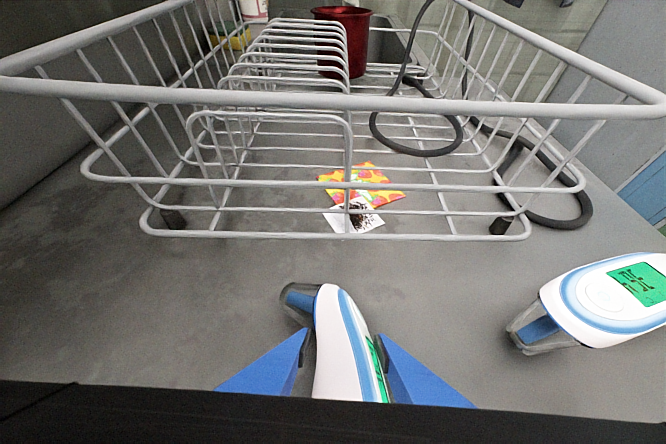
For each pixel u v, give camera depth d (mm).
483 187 155
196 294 181
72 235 210
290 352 106
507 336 171
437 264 207
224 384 77
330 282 192
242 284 188
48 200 234
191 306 175
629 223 249
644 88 137
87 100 293
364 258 208
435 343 166
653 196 911
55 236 208
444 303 185
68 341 157
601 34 948
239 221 228
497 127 253
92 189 247
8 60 121
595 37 969
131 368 149
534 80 1121
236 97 111
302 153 304
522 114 118
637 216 256
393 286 192
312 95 112
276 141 319
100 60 309
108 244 205
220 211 207
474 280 199
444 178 284
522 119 222
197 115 155
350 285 191
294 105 113
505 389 150
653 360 165
